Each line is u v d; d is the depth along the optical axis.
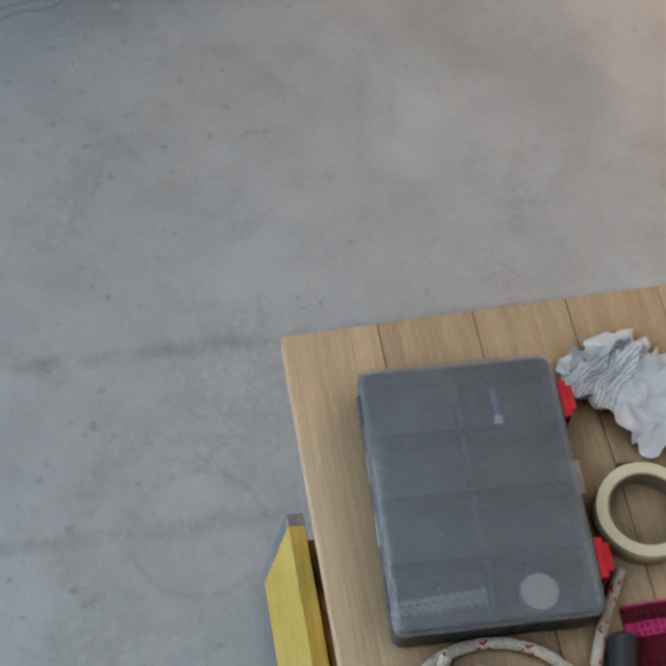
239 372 2.069
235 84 2.353
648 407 1.174
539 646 1.054
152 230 2.195
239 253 2.178
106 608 1.877
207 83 2.353
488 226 2.220
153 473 1.981
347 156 2.282
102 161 2.261
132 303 2.124
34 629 1.859
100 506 1.953
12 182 2.234
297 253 2.181
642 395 1.168
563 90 2.371
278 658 1.801
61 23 2.413
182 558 1.918
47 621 1.865
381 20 2.440
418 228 2.213
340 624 1.070
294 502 1.966
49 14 2.423
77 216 2.204
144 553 1.919
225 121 2.312
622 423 1.152
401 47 2.409
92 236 2.185
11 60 2.366
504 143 2.308
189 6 2.442
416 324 1.209
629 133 2.328
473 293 2.154
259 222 2.209
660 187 2.272
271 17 2.435
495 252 2.195
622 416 1.158
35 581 1.893
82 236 2.184
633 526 1.122
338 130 2.310
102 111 2.314
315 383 1.176
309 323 2.117
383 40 2.416
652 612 1.080
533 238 2.211
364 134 2.307
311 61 2.385
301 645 1.622
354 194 2.243
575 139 2.317
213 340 2.096
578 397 1.156
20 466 1.980
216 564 1.915
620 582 1.083
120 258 2.166
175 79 2.355
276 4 2.451
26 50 2.378
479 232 2.213
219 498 1.965
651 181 2.278
